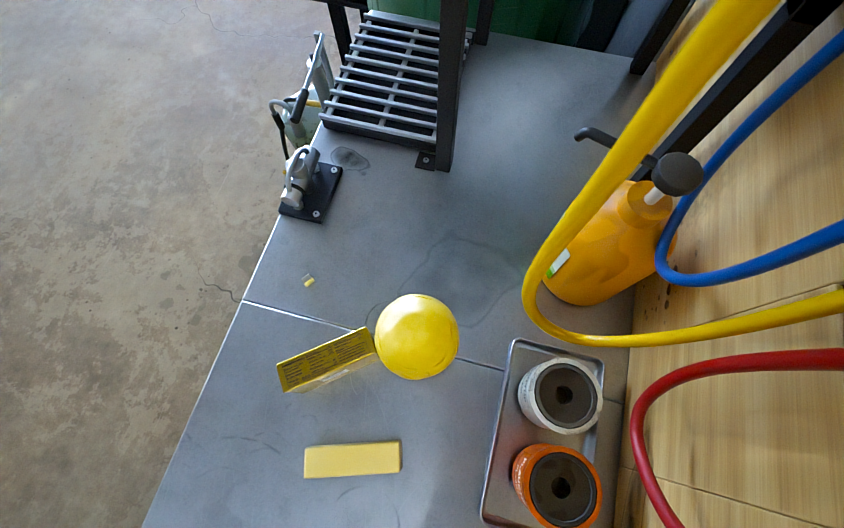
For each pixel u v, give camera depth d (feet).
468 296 1.764
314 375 1.455
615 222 1.278
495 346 1.687
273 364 1.672
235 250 4.902
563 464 1.280
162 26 6.242
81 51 6.080
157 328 4.575
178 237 4.972
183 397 4.309
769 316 0.729
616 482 1.505
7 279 4.806
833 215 0.873
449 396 1.619
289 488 1.511
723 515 0.966
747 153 1.221
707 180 1.115
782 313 0.703
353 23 6.215
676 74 0.336
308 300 1.767
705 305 1.238
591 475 1.254
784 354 0.670
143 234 4.993
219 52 6.038
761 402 0.938
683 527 0.846
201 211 5.096
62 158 5.404
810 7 0.937
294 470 1.532
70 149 5.454
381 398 1.620
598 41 4.138
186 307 4.657
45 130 5.570
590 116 2.096
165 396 4.314
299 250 1.851
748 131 0.972
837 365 0.582
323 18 6.260
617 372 1.644
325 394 1.628
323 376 1.467
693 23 1.851
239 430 1.584
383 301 1.761
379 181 1.975
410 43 2.193
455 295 1.767
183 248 4.919
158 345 4.507
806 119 1.019
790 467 0.825
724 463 1.003
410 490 1.504
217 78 5.861
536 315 1.084
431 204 1.926
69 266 4.855
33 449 4.147
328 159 2.023
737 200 1.212
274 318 1.740
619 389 1.621
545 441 1.545
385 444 1.460
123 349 4.496
